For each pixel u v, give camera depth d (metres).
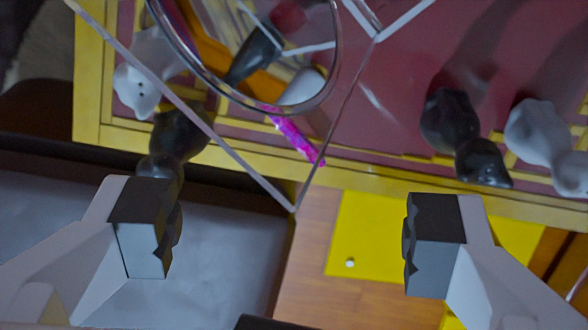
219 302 0.847
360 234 1.297
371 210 1.262
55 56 1.084
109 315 0.858
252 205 0.787
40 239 0.785
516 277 0.104
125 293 0.836
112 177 0.127
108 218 0.117
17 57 1.086
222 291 0.836
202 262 0.808
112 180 0.126
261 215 0.783
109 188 0.124
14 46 1.075
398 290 1.400
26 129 0.812
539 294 0.100
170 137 0.443
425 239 0.112
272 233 0.788
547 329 0.094
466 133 0.427
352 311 1.437
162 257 0.123
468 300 0.114
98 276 0.118
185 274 0.818
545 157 0.439
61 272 0.109
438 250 0.113
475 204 0.120
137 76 0.359
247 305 0.852
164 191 0.123
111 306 0.849
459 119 0.434
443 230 0.114
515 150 0.478
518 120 0.478
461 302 0.117
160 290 0.834
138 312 0.856
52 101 0.899
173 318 0.862
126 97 0.368
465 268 0.112
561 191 0.400
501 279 0.103
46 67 1.095
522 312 0.100
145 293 0.836
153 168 0.387
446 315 0.723
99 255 0.116
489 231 0.114
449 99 0.458
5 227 0.775
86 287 0.117
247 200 0.789
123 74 0.364
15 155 0.757
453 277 0.117
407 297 1.412
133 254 0.122
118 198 0.121
